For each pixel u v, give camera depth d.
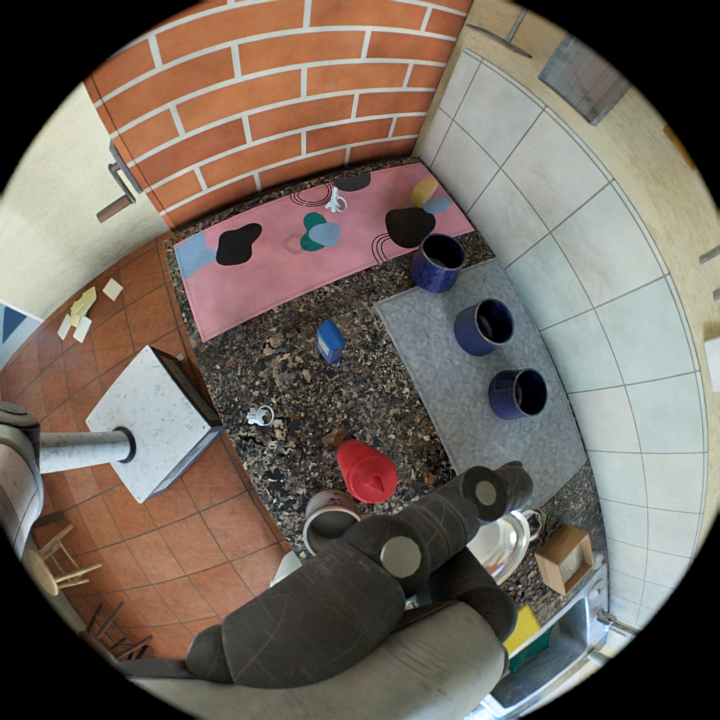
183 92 0.213
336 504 0.319
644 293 0.255
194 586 1.030
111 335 1.213
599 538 0.441
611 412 0.385
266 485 0.387
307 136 0.413
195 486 1.152
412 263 0.450
